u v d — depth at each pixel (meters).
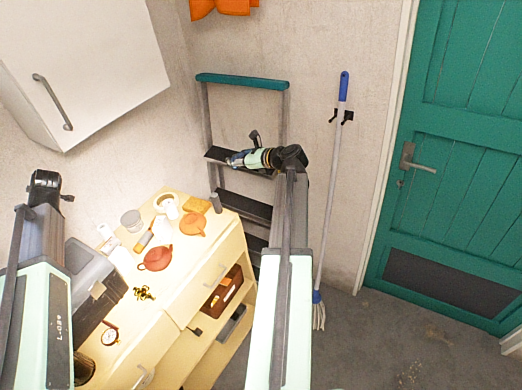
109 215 1.097
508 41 0.696
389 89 0.868
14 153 0.744
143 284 0.936
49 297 0.440
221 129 1.401
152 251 0.941
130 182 1.144
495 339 1.441
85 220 1.007
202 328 1.295
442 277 1.390
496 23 0.686
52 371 0.383
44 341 0.392
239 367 1.513
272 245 0.521
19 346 0.380
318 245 1.609
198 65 1.204
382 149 1.018
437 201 1.141
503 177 0.928
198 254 1.008
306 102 1.062
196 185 1.514
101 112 0.724
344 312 1.685
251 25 0.959
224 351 1.522
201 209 1.134
